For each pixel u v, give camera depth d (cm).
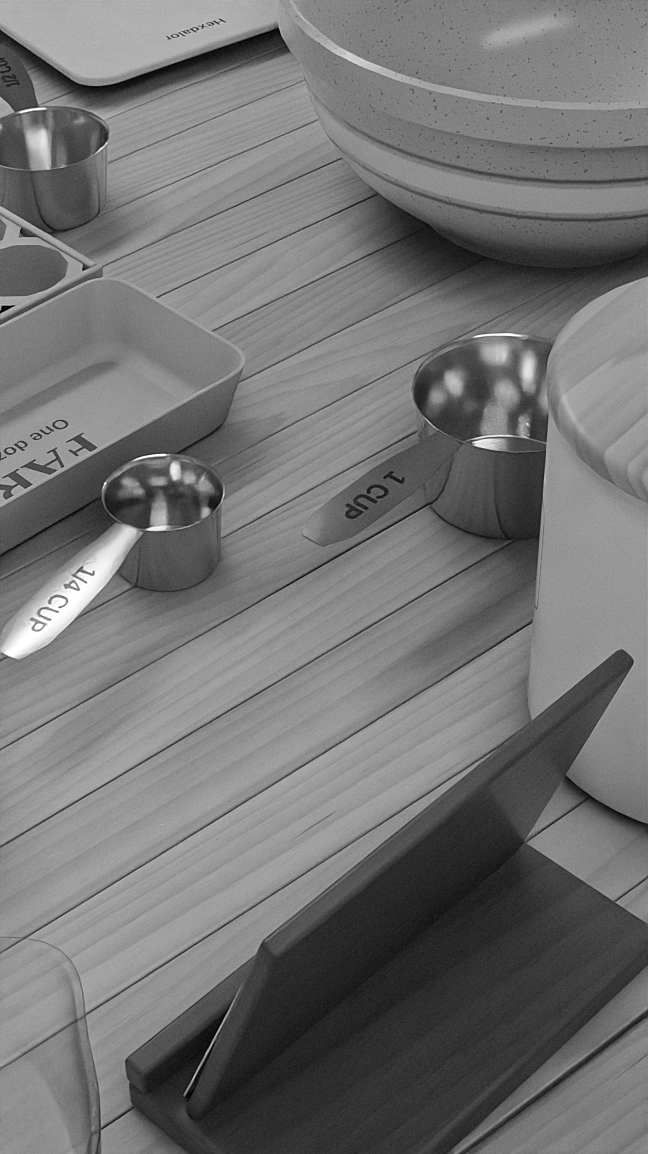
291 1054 68.2
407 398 95.7
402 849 58.8
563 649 74.1
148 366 97.9
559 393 69.0
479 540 88.3
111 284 98.0
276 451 93.4
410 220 106.8
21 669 84.2
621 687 72.1
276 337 99.8
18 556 89.3
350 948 63.4
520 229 96.4
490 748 79.5
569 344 70.9
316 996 65.2
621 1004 70.5
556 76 112.3
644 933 70.9
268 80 118.7
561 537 71.5
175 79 119.5
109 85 119.4
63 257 99.9
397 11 110.5
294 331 100.1
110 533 84.4
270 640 84.6
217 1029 68.5
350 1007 69.4
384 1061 67.8
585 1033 69.7
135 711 82.1
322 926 57.6
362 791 78.3
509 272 102.9
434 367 89.5
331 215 107.7
